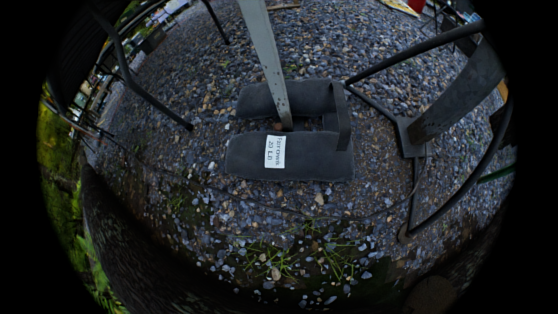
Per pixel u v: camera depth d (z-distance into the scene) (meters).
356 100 0.421
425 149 0.255
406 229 0.234
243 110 0.411
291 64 0.536
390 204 0.290
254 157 0.319
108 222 0.211
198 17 1.546
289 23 0.695
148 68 1.123
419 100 0.362
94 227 0.149
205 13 1.549
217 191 0.403
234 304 0.169
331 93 0.345
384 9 0.708
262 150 0.323
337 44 0.543
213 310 0.130
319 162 0.287
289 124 0.365
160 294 0.110
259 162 0.317
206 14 1.456
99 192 0.331
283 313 0.160
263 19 0.121
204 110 0.534
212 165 0.432
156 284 0.131
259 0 0.099
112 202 0.362
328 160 0.289
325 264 0.269
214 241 0.344
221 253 0.321
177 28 1.700
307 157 0.293
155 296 0.098
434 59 0.413
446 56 0.395
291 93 0.372
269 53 0.169
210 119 0.509
